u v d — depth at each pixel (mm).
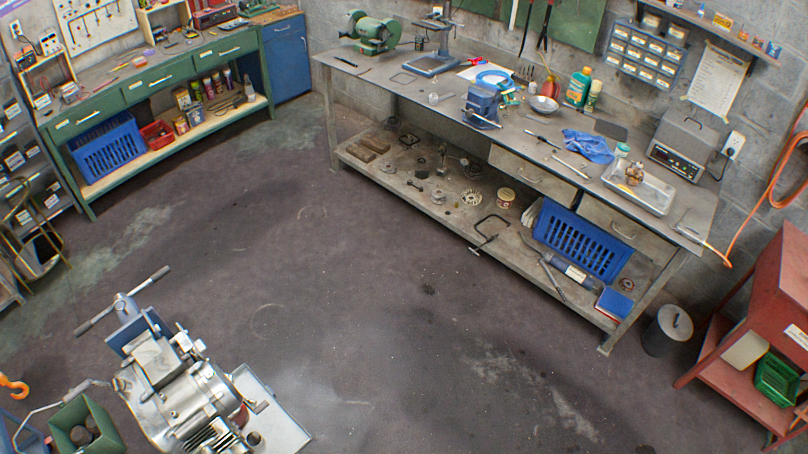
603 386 1818
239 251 2362
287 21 3012
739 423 1604
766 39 1122
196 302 2111
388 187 2521
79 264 2254
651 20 1378
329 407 1761
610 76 1783
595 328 2042
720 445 1542
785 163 1323
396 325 2058
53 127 1943
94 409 1490
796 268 1178
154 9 2369
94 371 1782
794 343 1146
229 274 2247
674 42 1361
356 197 2688
